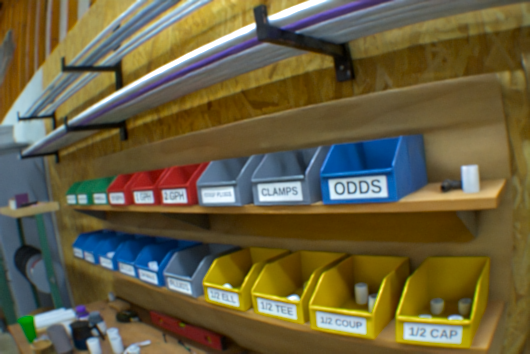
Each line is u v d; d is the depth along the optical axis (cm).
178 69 85.0
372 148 77.6
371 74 79.1
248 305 85.6
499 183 55.5
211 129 114.8
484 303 58.7
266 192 75.2
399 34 72.8
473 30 61.1
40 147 191.1
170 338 129.7
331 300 75.6
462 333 49.6
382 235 80.4
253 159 83.5
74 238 225.8
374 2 55.0
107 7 161.1
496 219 61.8
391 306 66.5
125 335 133.6
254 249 105.5
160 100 120.4
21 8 333.0
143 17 106.2
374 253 82.2
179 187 95.5
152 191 105.2
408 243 76.1
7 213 182.0
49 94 176.1
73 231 225.0
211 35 112.6
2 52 366.3
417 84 72.1
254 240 108.1
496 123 59.9
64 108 212.2
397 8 57.3
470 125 63.8
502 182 55.9
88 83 181.6
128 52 138.2
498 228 61.6
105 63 145.7
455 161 67.0
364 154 78.9
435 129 69.2
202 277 99.4
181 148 126.4
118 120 148.9
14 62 346.3
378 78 78.1
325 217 90.5
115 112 127.7
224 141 111.5
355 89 82.5
